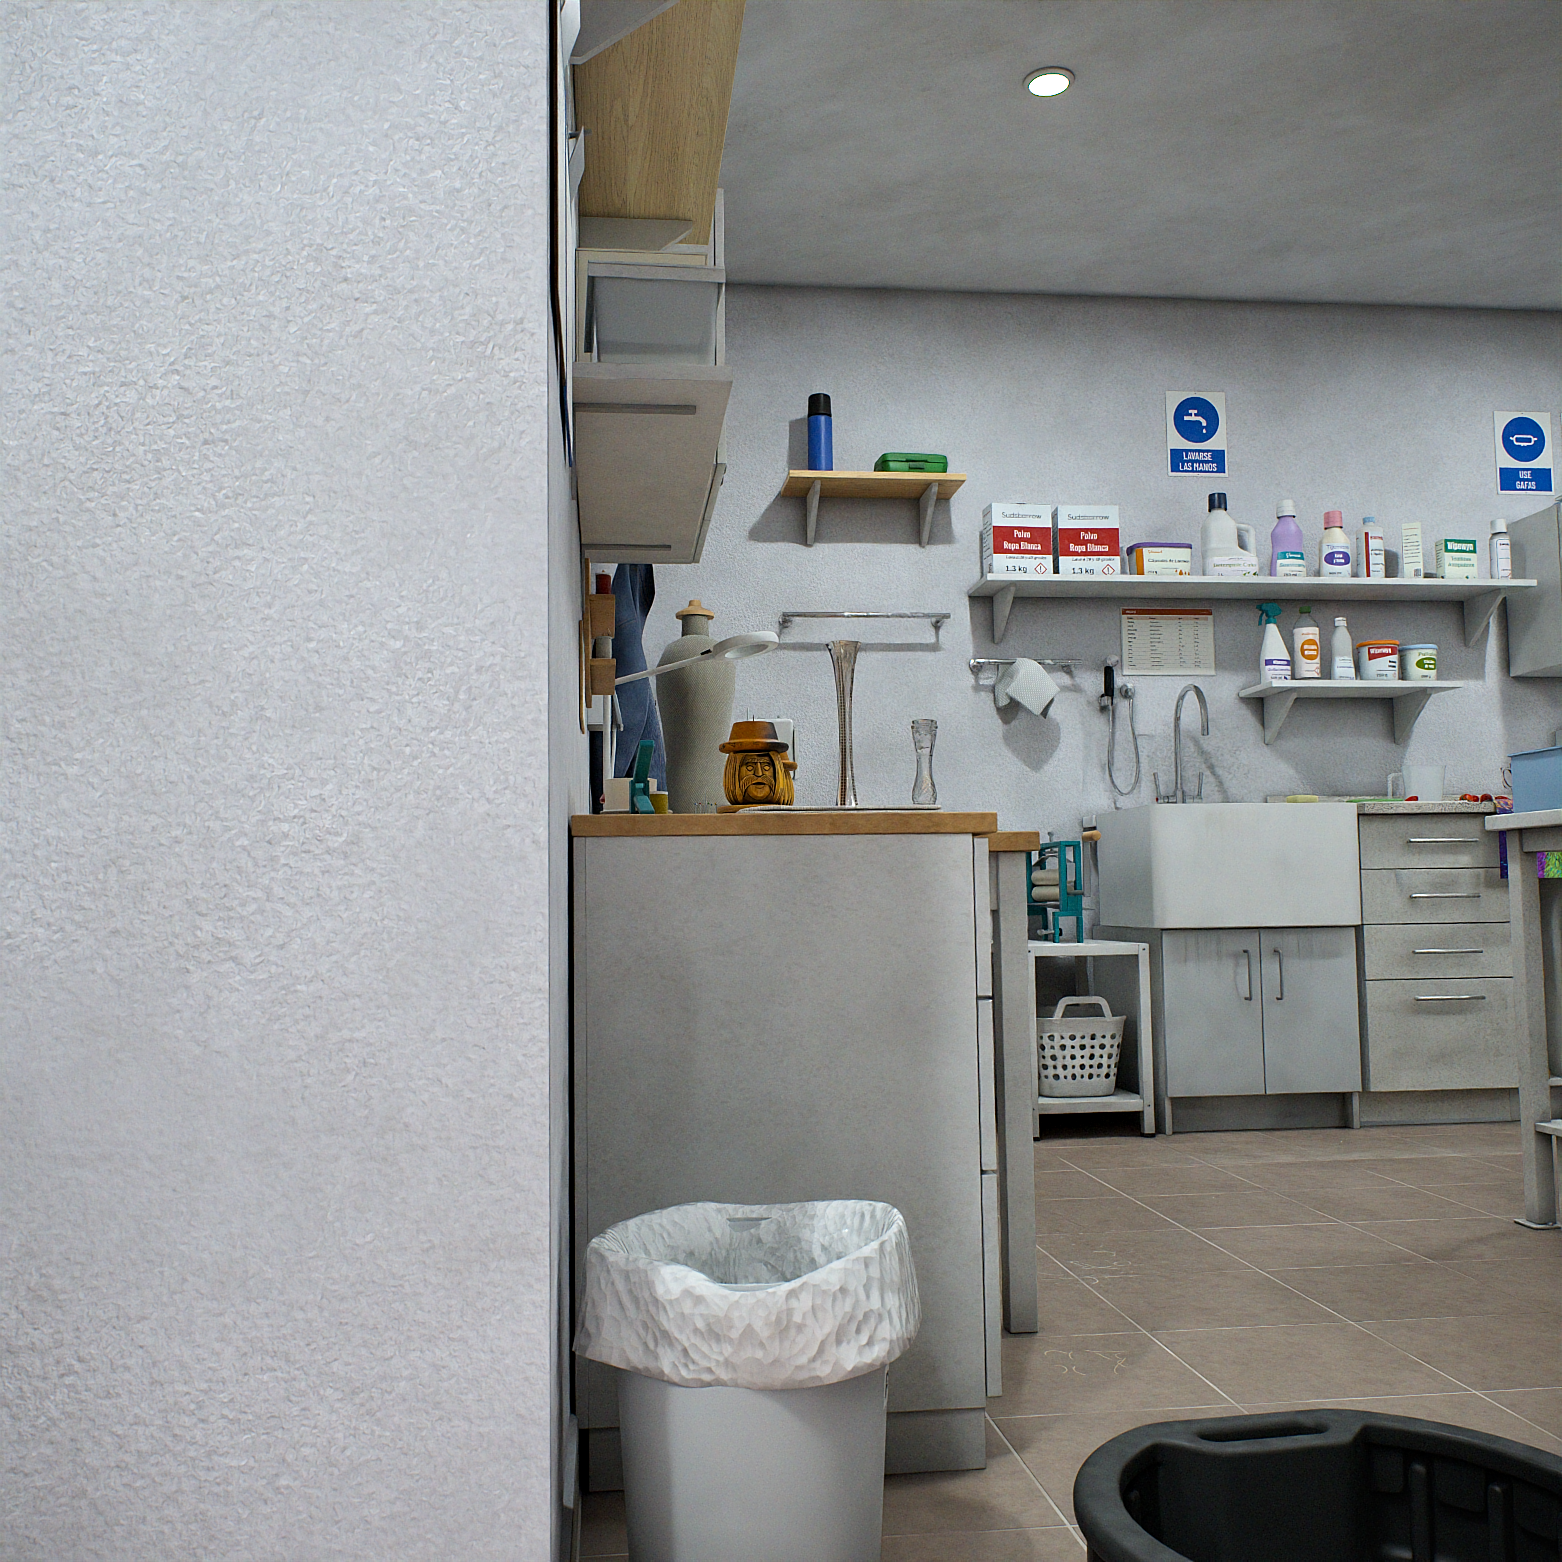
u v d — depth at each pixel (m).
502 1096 1.103
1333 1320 2.255
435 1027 1.101
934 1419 1.684
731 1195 1.673
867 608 4.631
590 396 1.848
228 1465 1.062
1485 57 3.455
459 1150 1.096
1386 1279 2.490
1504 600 4.874
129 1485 1.053
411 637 1.121
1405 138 3.821
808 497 4.589
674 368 1.795
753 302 4.665
